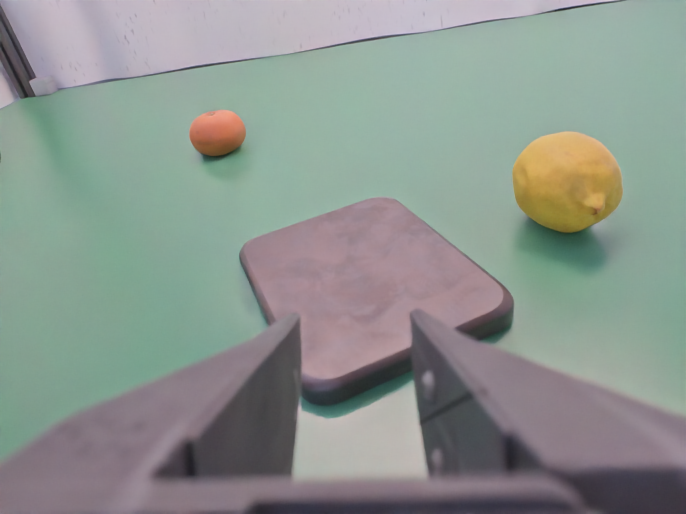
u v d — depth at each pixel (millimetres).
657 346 203
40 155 564
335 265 266
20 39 855
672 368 193
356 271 259
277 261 279
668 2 710
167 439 53
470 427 67
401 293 238
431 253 262
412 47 726
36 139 625
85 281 317
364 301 237
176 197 405
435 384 90
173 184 430
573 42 611
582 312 225
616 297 230
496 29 738
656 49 535
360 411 199
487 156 378
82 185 463
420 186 354
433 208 325
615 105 422
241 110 589
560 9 884
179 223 365
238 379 74
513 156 371
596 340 210
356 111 518
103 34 843
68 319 284
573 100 447
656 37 573
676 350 200
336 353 211
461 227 301
